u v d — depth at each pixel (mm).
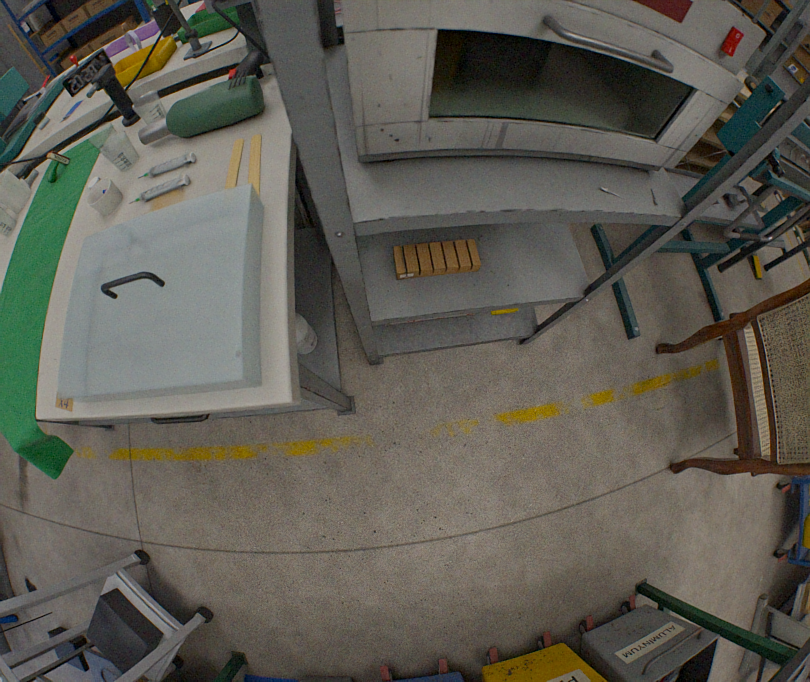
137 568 904
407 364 1154
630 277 1265
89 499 968
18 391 317
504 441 1083
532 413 1108
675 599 691
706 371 1147
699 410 1098
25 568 794
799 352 471
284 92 184
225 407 327
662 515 981
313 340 919
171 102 485
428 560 971
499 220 391
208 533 974
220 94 376
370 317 676
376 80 246
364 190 376
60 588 462
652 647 538
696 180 863
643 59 172
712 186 325
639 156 347
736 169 253
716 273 1298
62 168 453
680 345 1032
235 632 861
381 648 868
